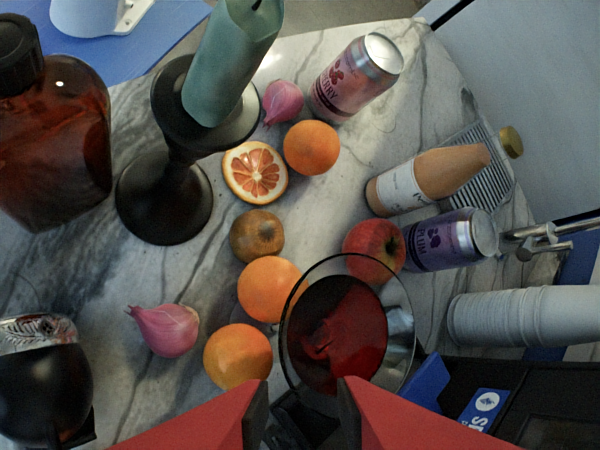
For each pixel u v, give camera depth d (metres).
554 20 0.515
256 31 0.113
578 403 0.191
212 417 0.059
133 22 0.508
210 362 0.267
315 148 0.341
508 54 0.630
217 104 0.150
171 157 0.222
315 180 0.404
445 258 0.365
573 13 0.477
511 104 0.684
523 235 0.496
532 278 0.578
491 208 0.527
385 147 0.470
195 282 0.319
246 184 0.359
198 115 0.157
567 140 0.618
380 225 0.356
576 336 0.300
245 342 0.271
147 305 0.295
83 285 0.273
